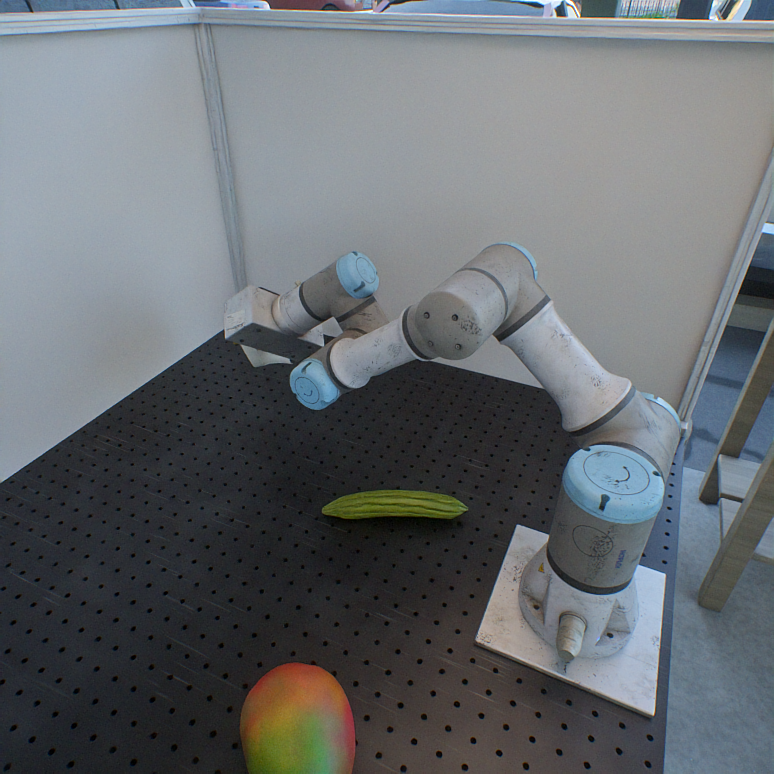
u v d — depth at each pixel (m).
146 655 0.627
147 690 0.597
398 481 0.847
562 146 0.827
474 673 0.613
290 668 0.534
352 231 1.046
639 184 0.811
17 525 0.776
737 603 1.728
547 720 0.575
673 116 0.754
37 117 0.760
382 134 0.930
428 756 0.547
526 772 0.537
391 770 0.537
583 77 0.774
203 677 0.608
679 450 0.909
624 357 0.949
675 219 0.814
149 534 0.764
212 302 1.163
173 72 0.939
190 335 1.128
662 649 0.637
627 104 0.769
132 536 0.768
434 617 0.666
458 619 0.664
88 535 0.765
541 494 0.828
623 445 0.602
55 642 0.639
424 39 0.833
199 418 0.967
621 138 0.791
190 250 1.071
